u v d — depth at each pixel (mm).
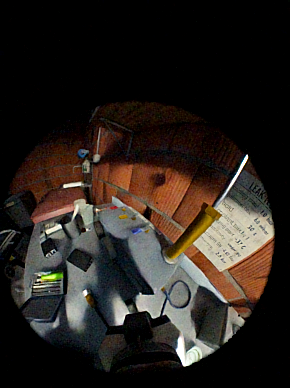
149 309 164
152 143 182
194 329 115
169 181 229
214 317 107
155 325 61
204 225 92
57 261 179
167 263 172
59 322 74
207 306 172
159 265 163
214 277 204
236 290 123
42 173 620
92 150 569
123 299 173
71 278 166
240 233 107
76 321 95
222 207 132
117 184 472
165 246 211
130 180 370
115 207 256
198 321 133
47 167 623
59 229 257
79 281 170
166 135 131
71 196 480
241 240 107
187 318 146
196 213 206
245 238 96
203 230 98
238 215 101
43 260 157
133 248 180
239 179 65
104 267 224
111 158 396
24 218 561
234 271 134
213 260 196
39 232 212
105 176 557
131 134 199
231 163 62
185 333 109
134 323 54
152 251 187
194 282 248
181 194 220
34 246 166
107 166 474
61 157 689
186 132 88
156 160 217
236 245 122
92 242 275
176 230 293
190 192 193
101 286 182
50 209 310
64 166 870
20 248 558
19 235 222
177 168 183
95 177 753
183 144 121
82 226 316
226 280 161
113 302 161
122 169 373
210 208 76
